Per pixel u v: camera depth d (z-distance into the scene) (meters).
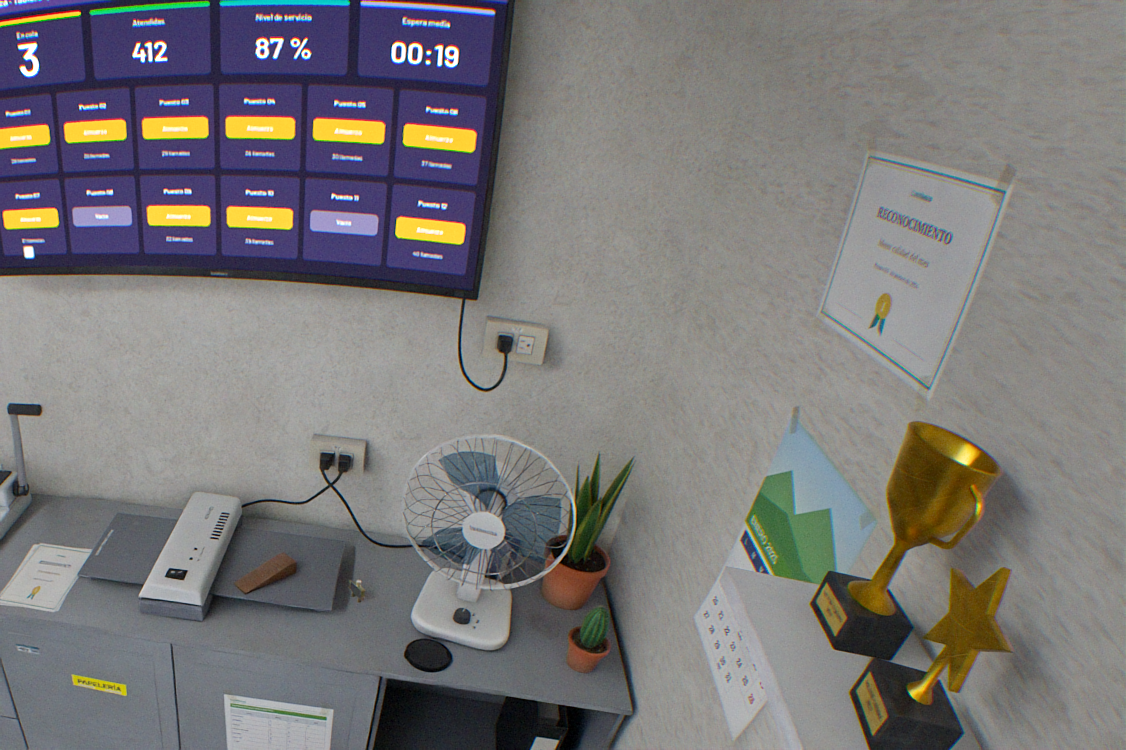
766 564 0.825
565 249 1.136
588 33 0.882
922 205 0.488
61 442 1.692
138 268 1.288
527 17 0.893
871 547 0.602
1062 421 0.348
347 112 1.017
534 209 1.106
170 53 1.006
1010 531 0.407
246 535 1.555
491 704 1.858
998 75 0.350
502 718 1.733
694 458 1.088
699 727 0.968
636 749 1.203
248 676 1.383
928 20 0.418
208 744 1.552
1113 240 0.276
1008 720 0.395
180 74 1.028
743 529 0.897
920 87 0.456
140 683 1.473
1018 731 0.383
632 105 0.938
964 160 0.418
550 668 1.290
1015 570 0.400
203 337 1.435
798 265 0.744
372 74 0.966
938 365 0.492
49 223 1.259
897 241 0.536
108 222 1.237
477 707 1.852
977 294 0.430
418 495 1.561
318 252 1.193
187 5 0.946
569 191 1.067
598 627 1.213
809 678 0.485
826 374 0.692
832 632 0.511
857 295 0.618
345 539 1.601
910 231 0.513
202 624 1.396
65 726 1.637
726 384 0.972
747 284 0.894
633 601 1.327
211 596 1.429
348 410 1.469
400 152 1.041
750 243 0.877
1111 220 0.274
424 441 1.471
